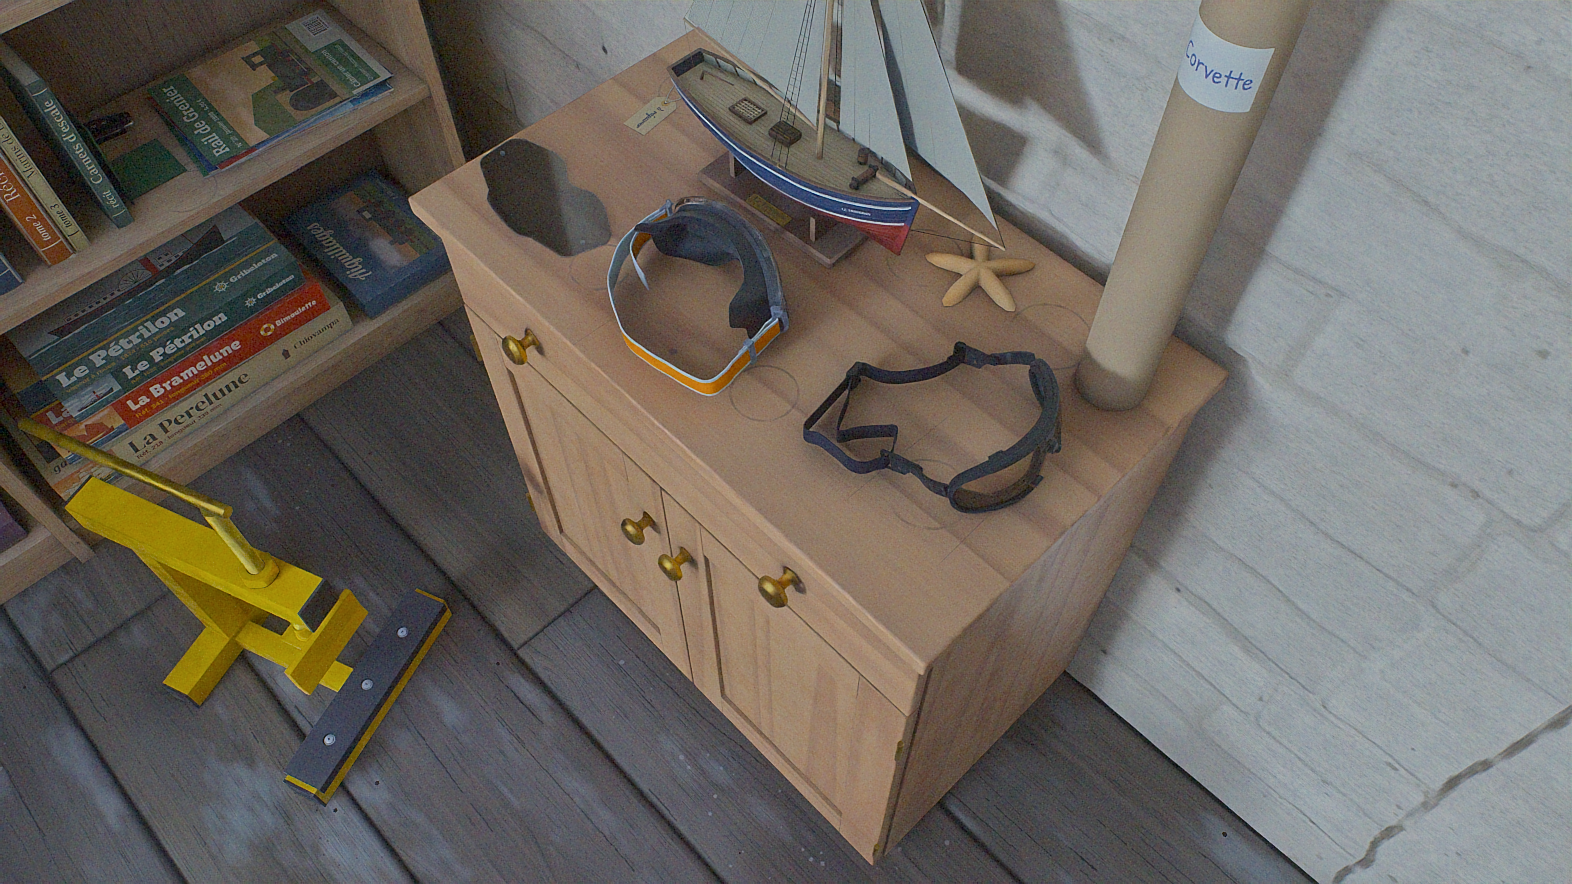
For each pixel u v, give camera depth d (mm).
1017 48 1081
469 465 1939
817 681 1237
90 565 1838
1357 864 1477
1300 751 1413
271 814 1626
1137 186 1076
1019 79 1105
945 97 990
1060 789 1642
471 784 1648
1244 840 1603
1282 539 1212
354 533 1869
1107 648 1618
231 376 1852
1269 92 775
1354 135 880
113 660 1752
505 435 1972
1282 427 1115
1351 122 876
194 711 1708
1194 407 1069
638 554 1475
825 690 1235
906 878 1577
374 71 1742
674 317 1126
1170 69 970
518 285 1149
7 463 1676
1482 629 1080
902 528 999
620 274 1157
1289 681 1353
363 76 1736
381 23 1740
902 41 984
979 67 1135
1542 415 903
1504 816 1209
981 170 1222
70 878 1579
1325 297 997
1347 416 1052
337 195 2085
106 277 1786
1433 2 783
